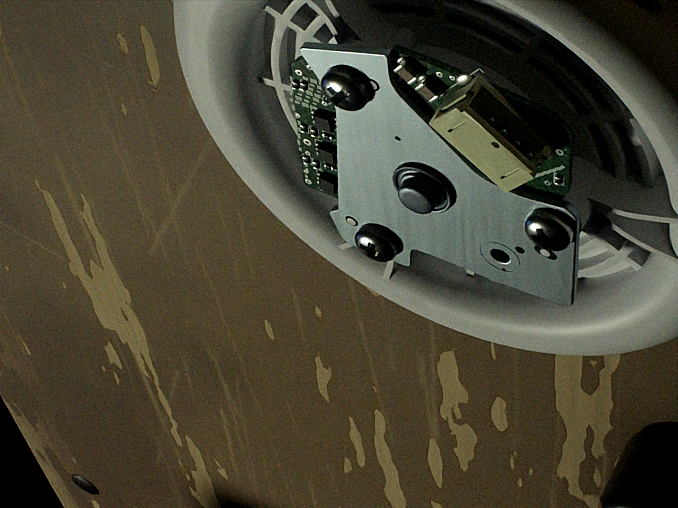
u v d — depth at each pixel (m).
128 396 0.342
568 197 0.175
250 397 0.307
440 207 0.184
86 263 0.298
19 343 0.351
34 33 0.240
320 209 0.211
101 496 0.411
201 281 0.278
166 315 0.297
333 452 0.308
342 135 0.184
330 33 0.187
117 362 0.329
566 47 0.165
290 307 0.268
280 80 0.197
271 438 0.319
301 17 0.187
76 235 0.290
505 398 0.255
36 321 0.335
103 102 0.246
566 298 0.187
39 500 2.501
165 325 0.301
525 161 0.164
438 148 0.176
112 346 0.324
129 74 0.235
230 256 0.265
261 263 0.261
